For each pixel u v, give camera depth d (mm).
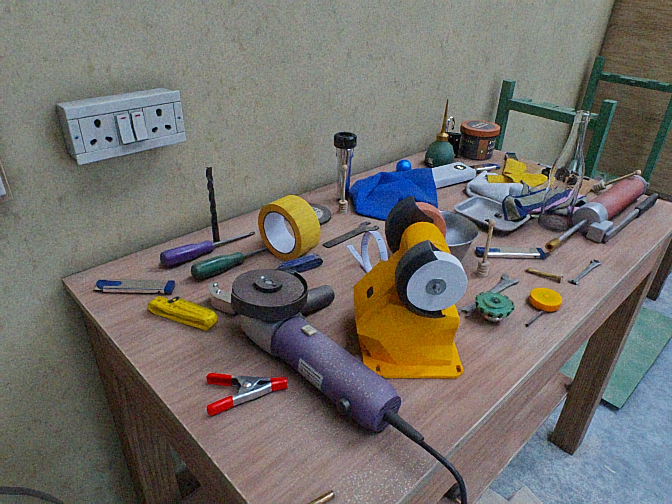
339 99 1141
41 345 872
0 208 742
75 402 967
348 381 587
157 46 809
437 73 1361
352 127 1208
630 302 1255
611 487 1465
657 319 2118
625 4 1960
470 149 1381
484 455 1289
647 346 1967
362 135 1246
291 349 643
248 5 892
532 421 1389
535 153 2034
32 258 803
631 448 1585
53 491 1015
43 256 814
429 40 1282
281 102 1029
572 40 1861
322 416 610
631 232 1052
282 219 941
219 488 615
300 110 1073
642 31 1950
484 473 1244
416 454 568
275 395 636
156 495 1094
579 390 1451
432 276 588
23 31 676
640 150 2098
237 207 1057
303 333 650
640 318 2120
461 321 777
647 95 2012
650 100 2010
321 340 640
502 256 941
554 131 2081
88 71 752
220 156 977
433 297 604
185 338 722
